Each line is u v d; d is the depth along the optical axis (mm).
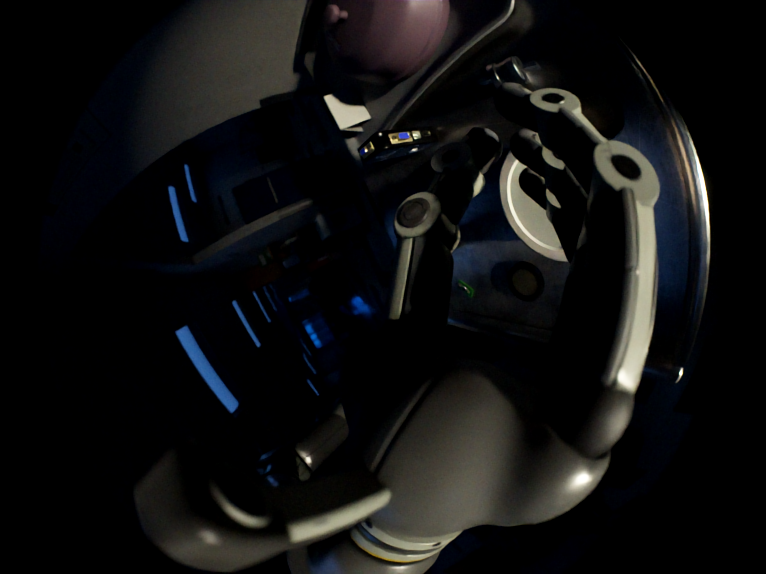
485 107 153
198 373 1551
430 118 220
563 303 76
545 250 135
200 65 189
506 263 243
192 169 3496
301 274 7774
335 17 106
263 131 3995
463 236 290
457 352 824
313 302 12850
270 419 2516
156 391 838
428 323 85
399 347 70
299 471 305
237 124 3688
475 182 103
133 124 169
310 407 744
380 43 132
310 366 9354
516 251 221
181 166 2761
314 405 750
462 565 935
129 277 847
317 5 149
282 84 461
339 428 460
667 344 55
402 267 95
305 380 6509
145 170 1350
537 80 89
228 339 2744
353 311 7233
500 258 248
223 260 2469
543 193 92
